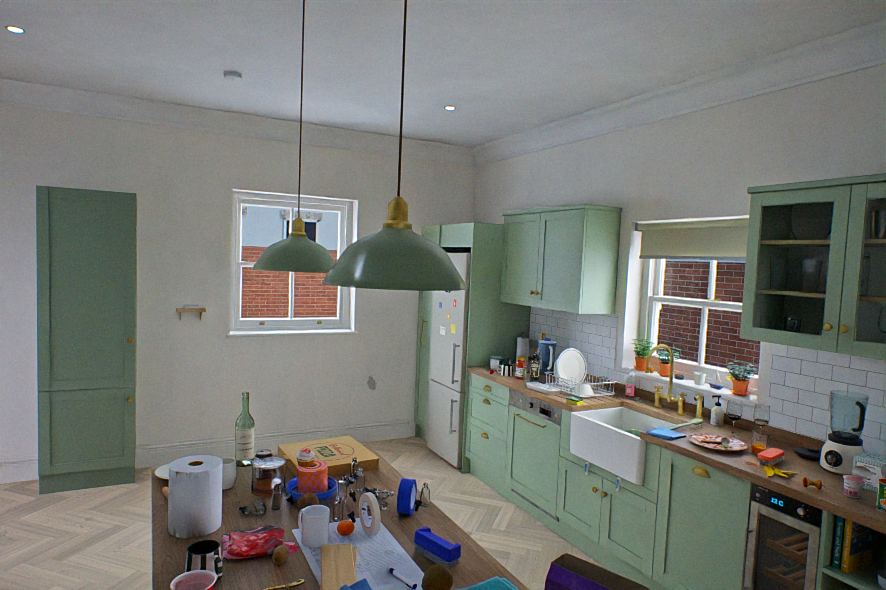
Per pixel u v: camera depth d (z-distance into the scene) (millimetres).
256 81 3749
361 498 1819
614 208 3972
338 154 5161
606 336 4134
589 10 2505
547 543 3645
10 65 3630
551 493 3747
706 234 3480
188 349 4722
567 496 3616
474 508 4117
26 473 4265
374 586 1506
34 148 4143
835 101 2768
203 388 4799
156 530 1757
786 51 2838
